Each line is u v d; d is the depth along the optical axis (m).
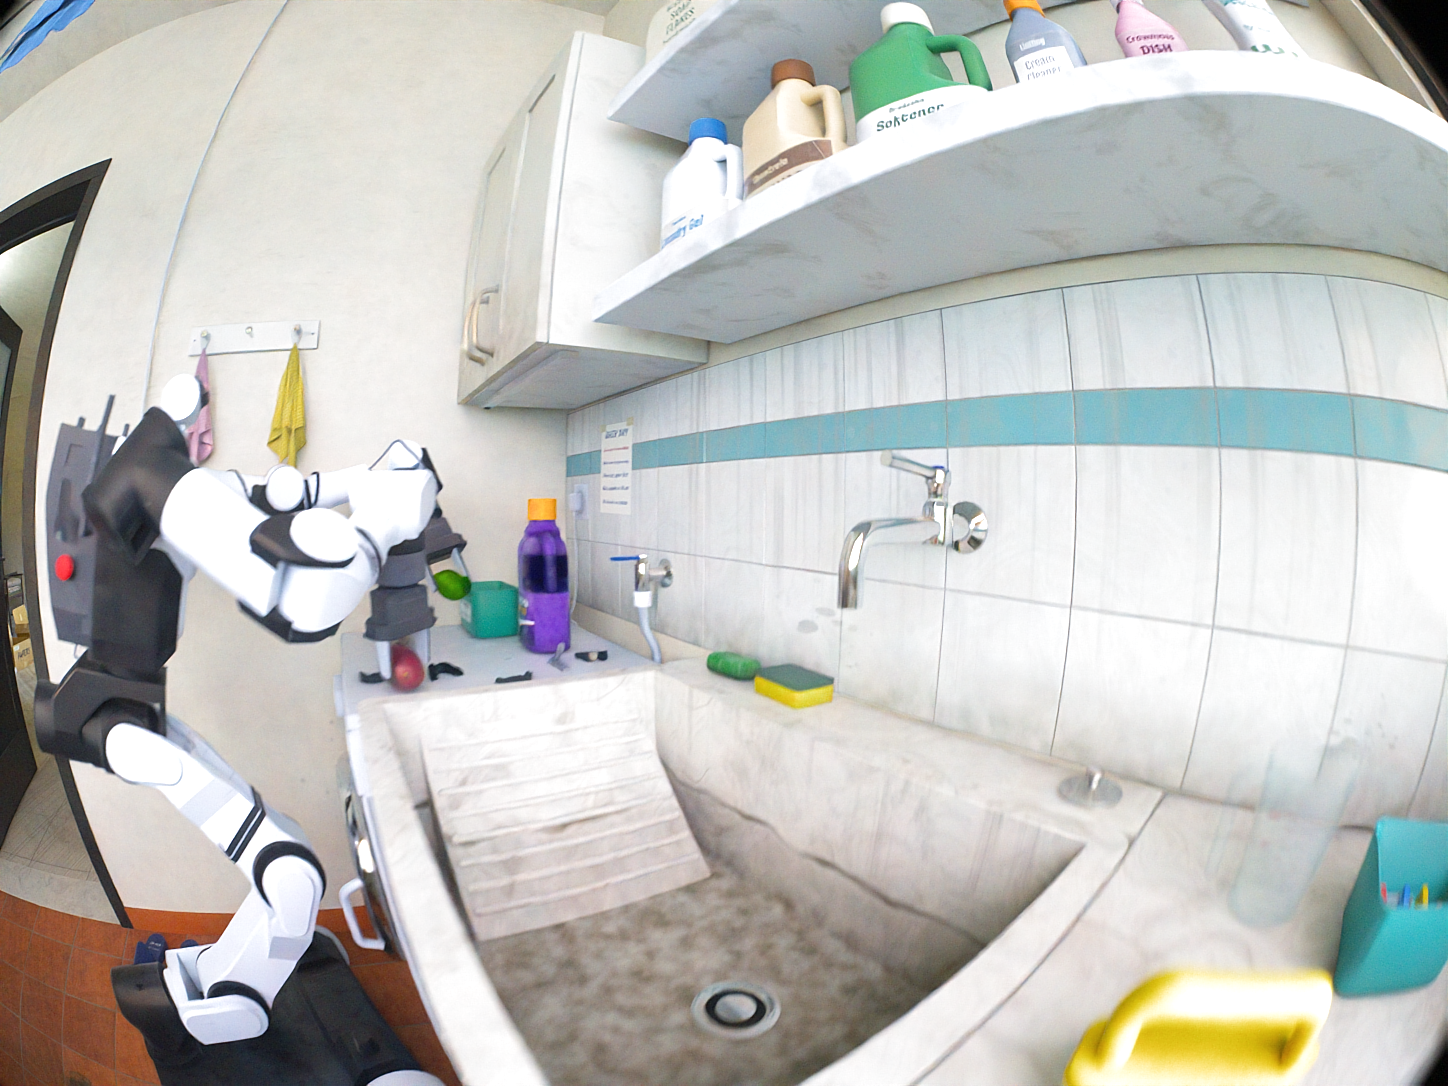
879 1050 0.208
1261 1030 0.086
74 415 0.734
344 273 1.143
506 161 1.049
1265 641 0.330
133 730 0.510
